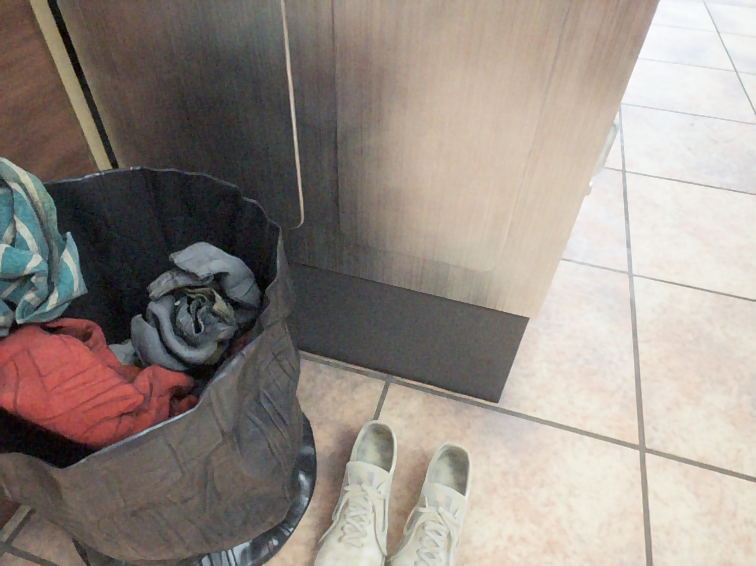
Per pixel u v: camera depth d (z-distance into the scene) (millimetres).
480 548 750
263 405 614
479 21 494
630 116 1708
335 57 562
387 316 846
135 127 723
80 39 650
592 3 460
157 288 545
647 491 818
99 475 398
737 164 1513
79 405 434
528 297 720
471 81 536
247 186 731
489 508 791
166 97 667
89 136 741
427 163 618
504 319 770
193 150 715
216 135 685
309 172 686
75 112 708
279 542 735
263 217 592
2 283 453
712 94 1842
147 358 545
